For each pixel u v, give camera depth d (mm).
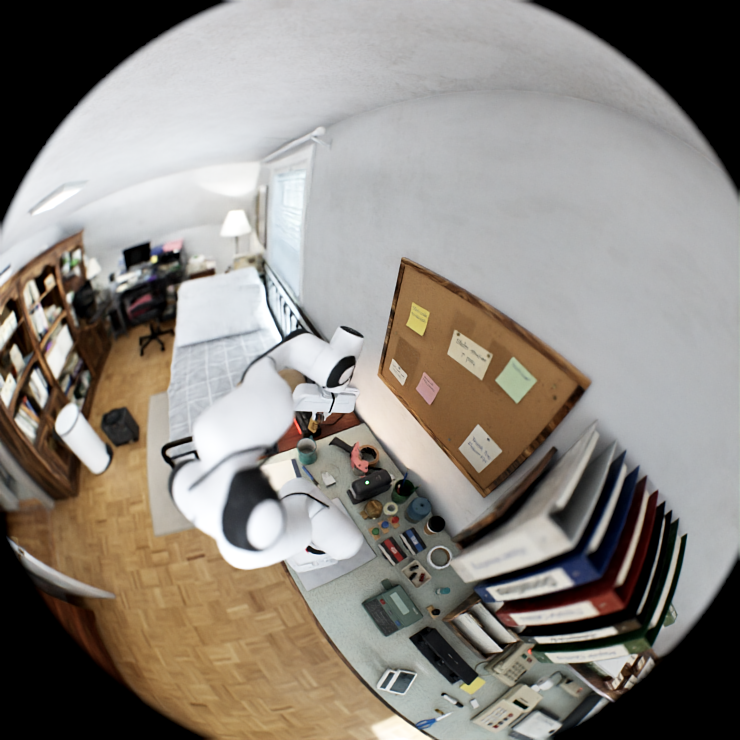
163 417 1782
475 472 686
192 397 1385
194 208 2489
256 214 2726
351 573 712
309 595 620
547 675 274
